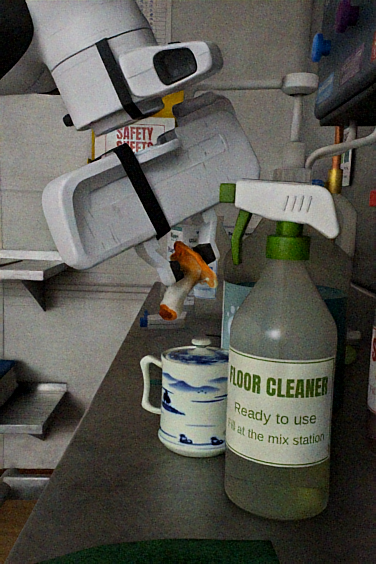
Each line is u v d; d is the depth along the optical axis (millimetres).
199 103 526
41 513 475
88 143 2035
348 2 869
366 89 845
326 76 1063
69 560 407
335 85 989
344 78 930
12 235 2087
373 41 791
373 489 535
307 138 1903
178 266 514
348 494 523
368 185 1213
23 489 552
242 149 534
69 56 449
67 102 474
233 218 2065
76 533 448
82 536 445
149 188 481
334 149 911
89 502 492
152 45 464
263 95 2002
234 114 545
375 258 1143
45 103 2018
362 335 1125
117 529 454
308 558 429
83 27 442
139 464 561
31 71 502
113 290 2111
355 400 770
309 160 915
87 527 456
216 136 523
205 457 581
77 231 454
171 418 581
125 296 2114
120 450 590
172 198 499
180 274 515
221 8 1965
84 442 608
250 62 1988
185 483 527
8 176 2057
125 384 799
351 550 442
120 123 469
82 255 459
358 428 675
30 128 2031
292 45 1978
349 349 931
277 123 2015
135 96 453
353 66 882
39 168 2050
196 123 510
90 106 458
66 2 439
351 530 468
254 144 2026
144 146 1962
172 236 1487
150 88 450
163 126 1951
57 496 501
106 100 452
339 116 1029
